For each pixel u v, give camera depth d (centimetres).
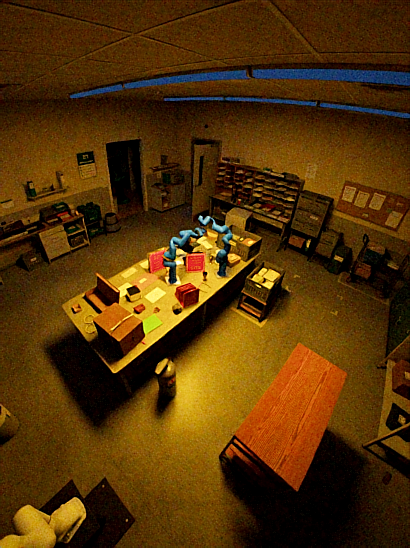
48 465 172.9
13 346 273.4
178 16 64.3
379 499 155.3
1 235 355.7
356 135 344.5
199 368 271.8
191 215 648.0
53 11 57.2
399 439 176.3
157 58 120.0
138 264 317.3
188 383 254.6
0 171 341.1
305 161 426.9
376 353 285.8
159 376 194.8
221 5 57.3
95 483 166.4
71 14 60.2
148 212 656.5
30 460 173.9
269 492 140.8
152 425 212.9
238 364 277.5
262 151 479.7
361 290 402.7
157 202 642.9
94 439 196.4
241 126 483.9
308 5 50.4
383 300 379.5
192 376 262.4
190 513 153.9
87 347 285.5
